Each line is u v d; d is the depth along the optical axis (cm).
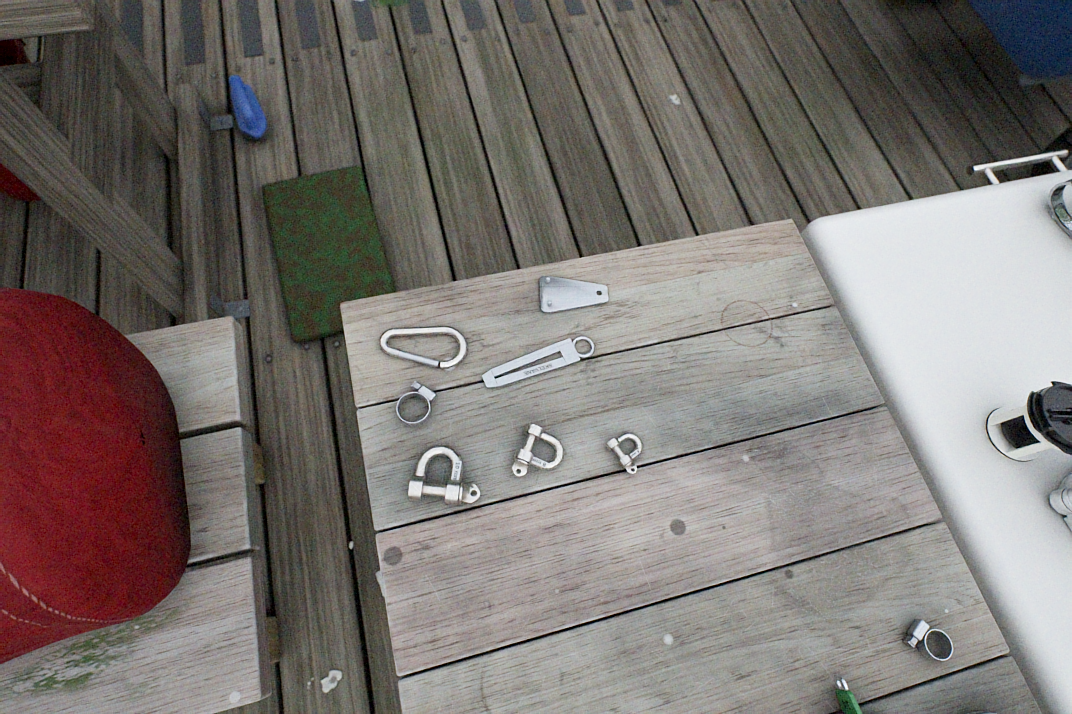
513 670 44.4
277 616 98.1
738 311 57.9
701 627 46.5
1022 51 117.2
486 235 130.2
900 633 47.3
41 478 40.7
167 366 67.2
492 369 53.3
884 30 166.0
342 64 147.5
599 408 53.0
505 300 56.6
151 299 118.8
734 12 164.7
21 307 44.3
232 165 133.2
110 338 55.1
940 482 53.7
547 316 56.3
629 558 48.1
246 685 55.6
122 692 54.7
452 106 144.1
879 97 155.4
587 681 44.4
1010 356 58.0
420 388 51.6
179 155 124.5
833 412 54.4
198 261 115.0
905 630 47.4
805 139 147.9
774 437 53.1
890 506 51.3
